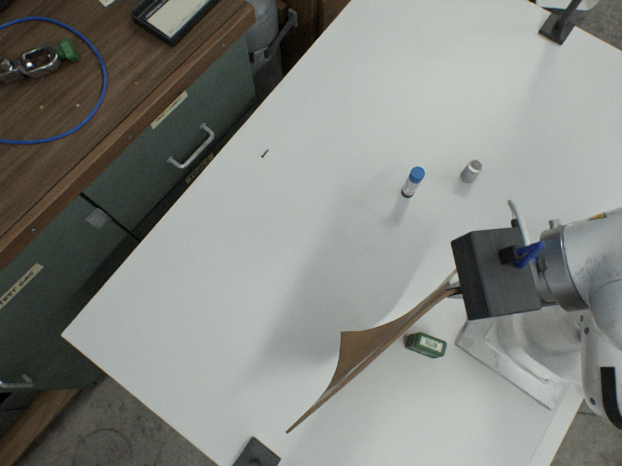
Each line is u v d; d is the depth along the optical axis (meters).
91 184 0.829
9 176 0.761
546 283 0.409
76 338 0.826
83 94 0.809
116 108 0.802
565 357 0.739
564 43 1.029
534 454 0.782
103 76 0.815
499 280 0.345
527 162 0.941
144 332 0.830
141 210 1.027
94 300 0.846
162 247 0.878
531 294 0.349
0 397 1.403
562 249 0.391
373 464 0.771
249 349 0.824
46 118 0.794
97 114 0.798
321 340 0.830
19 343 0.957
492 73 1.003
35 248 0.812
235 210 0.902
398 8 1.052
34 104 0.802
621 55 1.022
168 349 0.822
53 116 0.795
